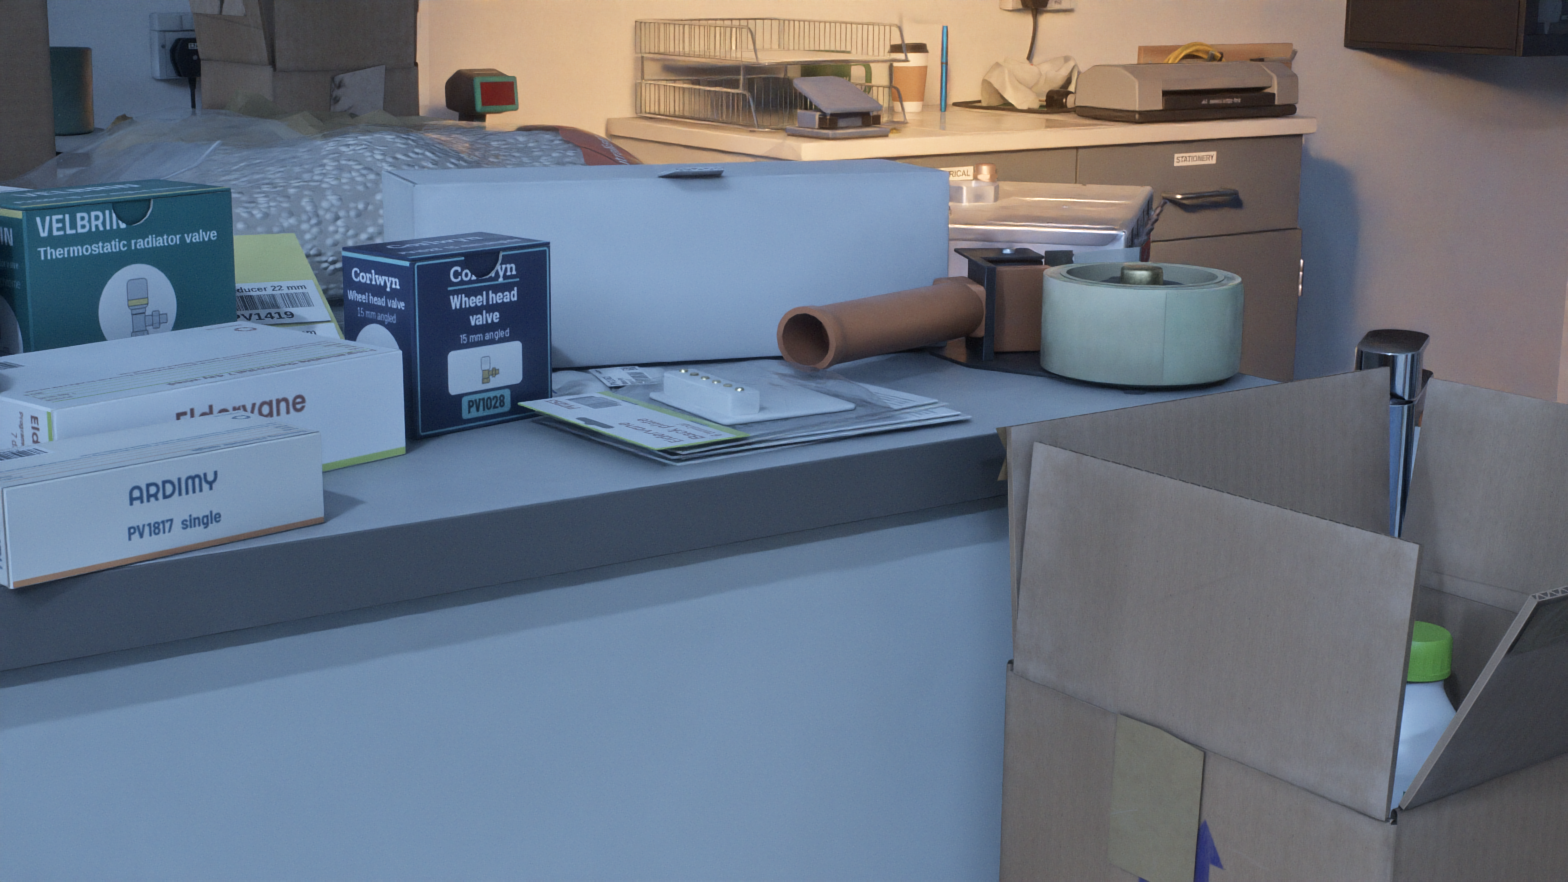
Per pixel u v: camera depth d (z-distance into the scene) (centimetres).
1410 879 79.4
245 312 110.5
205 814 80.0
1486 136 456.1
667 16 334.6
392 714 83.8
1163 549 86.5
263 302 111.6
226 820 80.5
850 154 294.0
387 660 83.3
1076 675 90.9
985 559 100.5
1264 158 342.9
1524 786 82.6
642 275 110.3
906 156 301.1
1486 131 455.8
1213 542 84.4
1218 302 106.1
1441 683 102.5
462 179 108.5
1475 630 105.5
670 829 92.7
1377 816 78.7
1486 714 76.5
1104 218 234.2
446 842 86.3
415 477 87.9
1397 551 77.4
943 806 101.9
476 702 85.9
